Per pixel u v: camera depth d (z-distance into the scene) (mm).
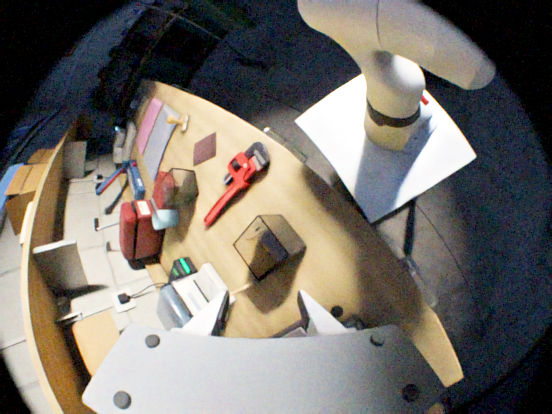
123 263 542
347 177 398
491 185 425
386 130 256
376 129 279
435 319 196
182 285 415
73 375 143
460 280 689
